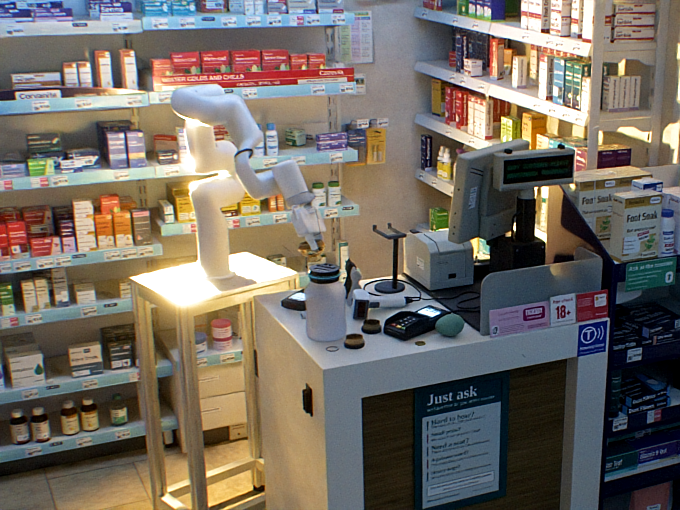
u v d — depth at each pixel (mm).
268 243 4495
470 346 2878
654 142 3627
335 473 2802
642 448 3413
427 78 4630
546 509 3275
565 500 3261
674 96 3490
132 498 3929
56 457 4125
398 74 4561
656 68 3535
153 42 4026
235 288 3367
